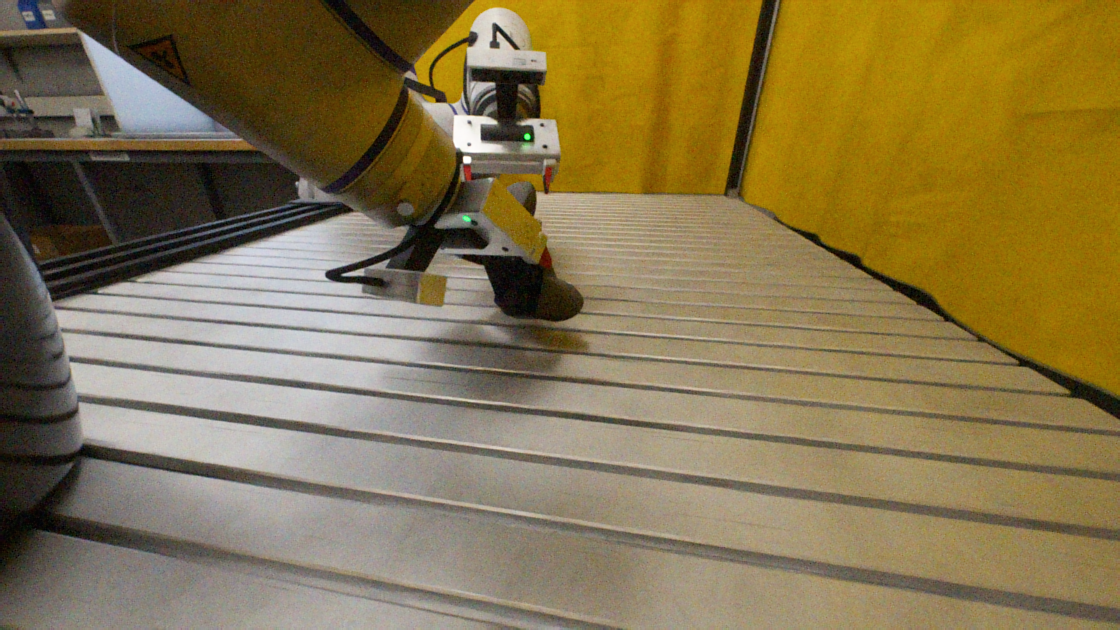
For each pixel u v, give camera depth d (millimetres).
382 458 268
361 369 368
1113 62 325
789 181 920
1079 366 344
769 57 1129
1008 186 409
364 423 300
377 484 248
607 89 1263
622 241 786
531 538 215
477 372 372
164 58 192
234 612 182
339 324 454
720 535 216
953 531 217
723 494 240
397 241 794
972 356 384
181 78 201
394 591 198
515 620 189
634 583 193
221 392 336
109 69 1708
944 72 505
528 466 261
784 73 1004
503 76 446
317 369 368
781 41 1022
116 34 183
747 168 1248
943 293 487
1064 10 384
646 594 188
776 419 302
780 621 178
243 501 237
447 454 271
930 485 245
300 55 204
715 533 217
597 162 1363
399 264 320
